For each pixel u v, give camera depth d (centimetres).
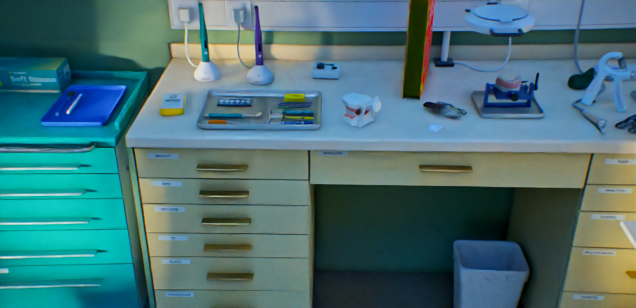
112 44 232.8
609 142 177.7
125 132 205.7
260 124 182.6
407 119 189.9
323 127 185.6
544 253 219.5
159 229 198.1
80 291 219.9
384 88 209.7
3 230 208.8
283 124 186.6
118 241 210.5
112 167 197.7
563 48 227.7
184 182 190.0
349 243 268.8
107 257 213.5
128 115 206.1
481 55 229.4
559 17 217.9
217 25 222.1
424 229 264.4
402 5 217.1
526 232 238.8
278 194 191.0
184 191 191.5
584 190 187.5
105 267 215.3
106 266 215.2
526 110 193.8
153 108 196.5
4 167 194.9
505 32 172.3
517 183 186.8
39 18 229.5
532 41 227.8
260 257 202.4
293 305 210.7
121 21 228.8
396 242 267.8
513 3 215.1
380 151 183.2
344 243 268.9
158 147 182.4
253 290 208.6
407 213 261.0
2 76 217.4
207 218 195.4
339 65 218.7
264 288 207.8
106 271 216.1
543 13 217.4
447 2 216.3
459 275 230.9
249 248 198.3
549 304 215.0
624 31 225.7
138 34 230.7
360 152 183.6
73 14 228.3
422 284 268.3
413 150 180.4
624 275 200.5
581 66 223.6
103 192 201.9
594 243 195.6
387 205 259.5
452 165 184.7
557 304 208.7
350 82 214.1
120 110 208.5
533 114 188.8
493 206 258.2
